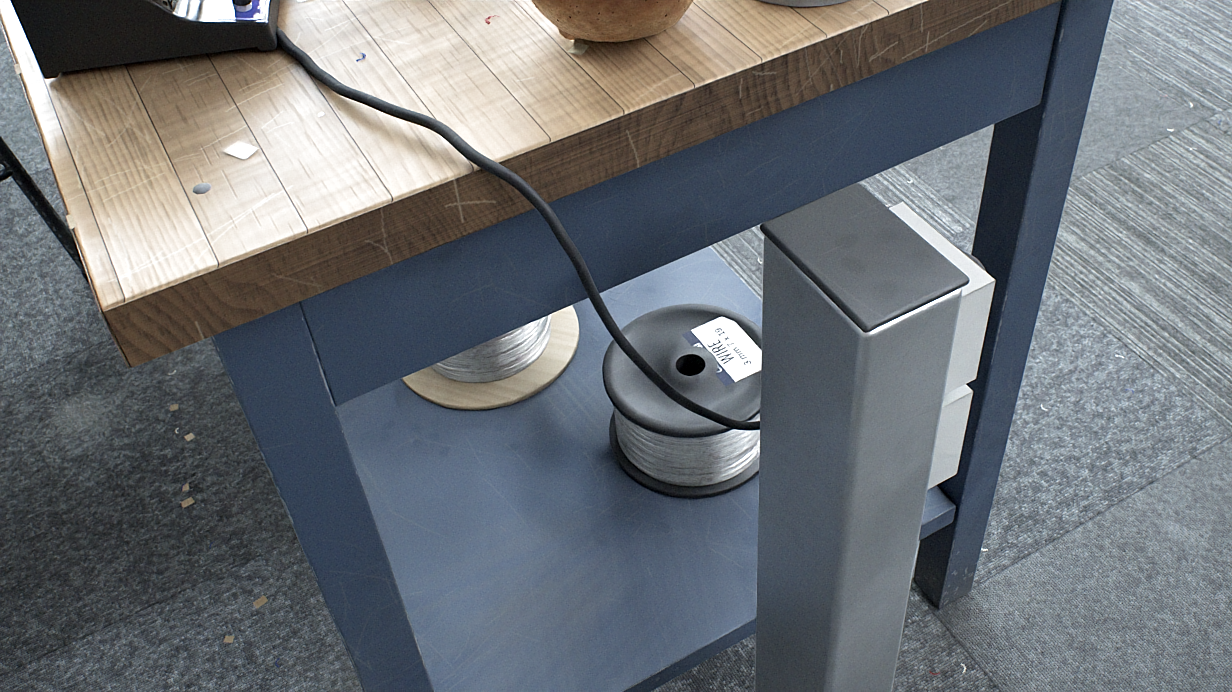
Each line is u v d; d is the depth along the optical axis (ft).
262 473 5.296
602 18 2.151
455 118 2.171
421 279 2.344
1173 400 5.324
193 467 5.341
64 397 5.688
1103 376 5.446
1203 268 5.913
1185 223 6.155
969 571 4.567
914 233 2.247
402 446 4.516
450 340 2.482
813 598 2.801
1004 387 3.820
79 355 5.885
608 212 2.494
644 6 2.147
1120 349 5.558
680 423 4.066
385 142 2.130
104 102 2.268
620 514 4.241
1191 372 5.436
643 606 3.971
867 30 2.343
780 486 2.716
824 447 2.424
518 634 3.921
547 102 2.192
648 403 4.137
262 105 2.233
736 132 2.546
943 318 2.194
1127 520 4.887
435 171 2.062
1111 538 4.830
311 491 2.513
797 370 2.397
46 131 2.209
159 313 1.907
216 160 2.117
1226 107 6.840
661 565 4.081
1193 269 5.911
